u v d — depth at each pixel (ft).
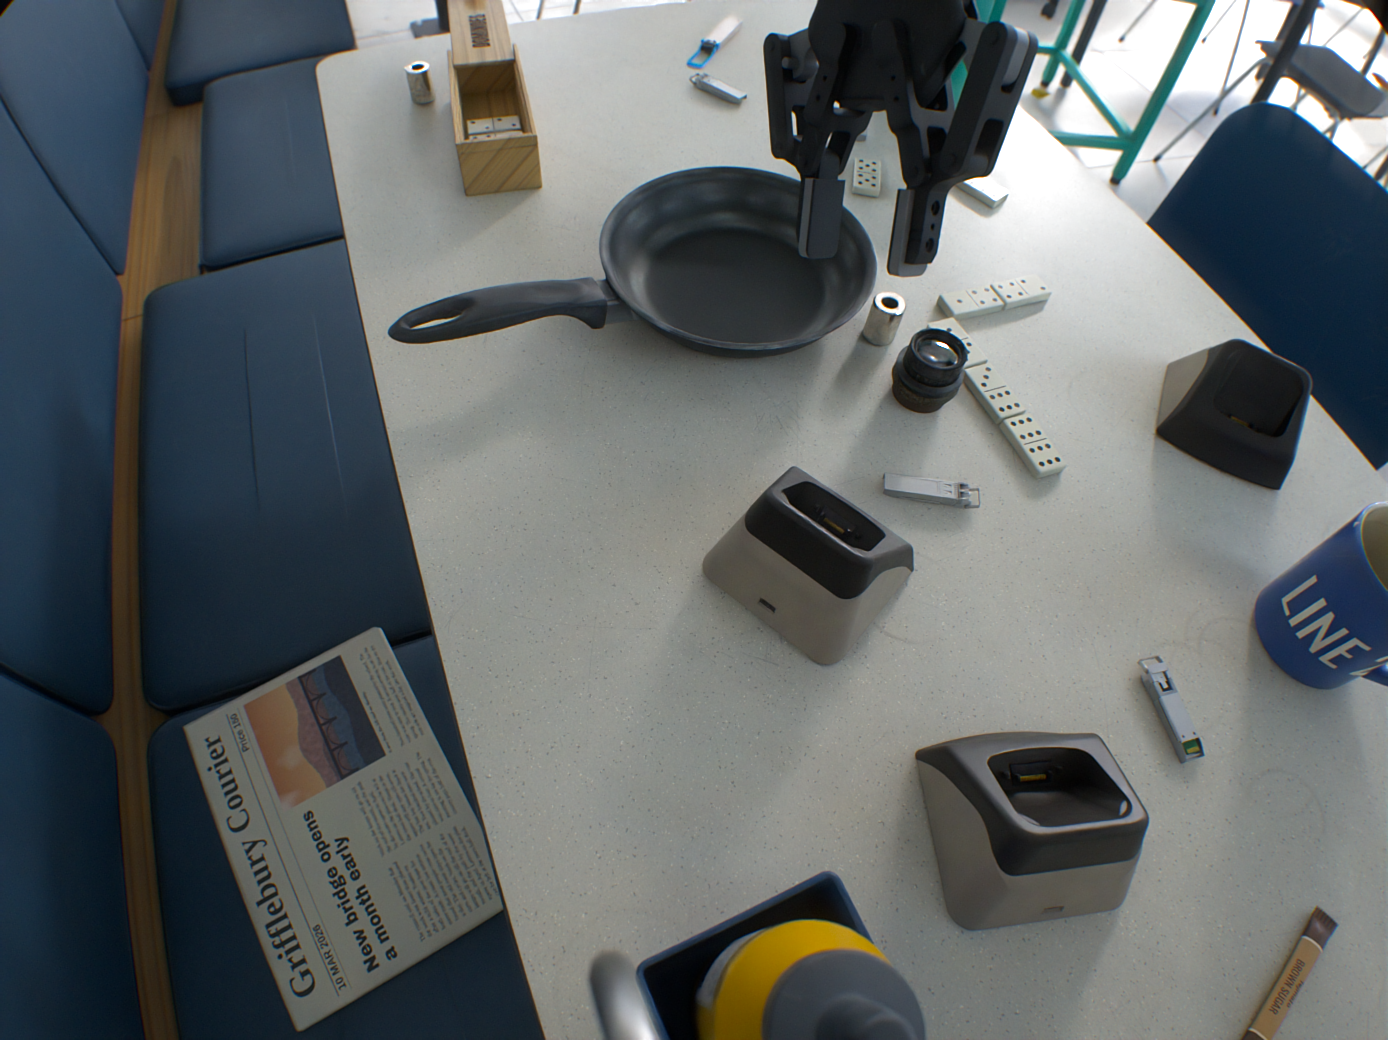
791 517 1.285
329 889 1.932
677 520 1.511
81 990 1.492
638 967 0.903
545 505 1.511
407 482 1.520
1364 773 1.305
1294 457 1.587
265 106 3.884
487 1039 1.806
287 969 1.822
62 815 1.672
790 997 0.607
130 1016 1.631
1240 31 6.945
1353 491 1.672
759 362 1.747
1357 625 1.215
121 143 3.258
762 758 1.275
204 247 3.283
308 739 2.135
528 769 1.242
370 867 1.970
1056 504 1.587
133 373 3.056
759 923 1.130
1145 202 6.474
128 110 3.432
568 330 1.765
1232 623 1.462
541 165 2.101
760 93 2.379
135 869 2.077
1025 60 0.889
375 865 1.973
